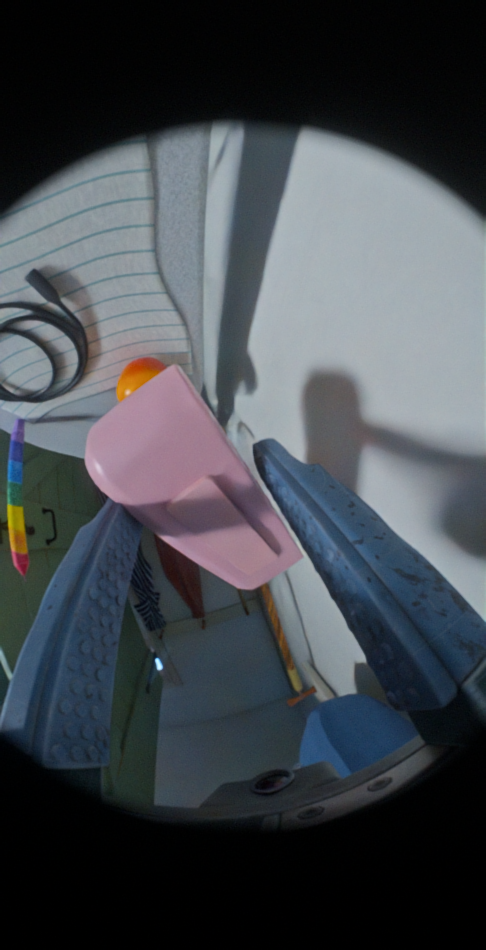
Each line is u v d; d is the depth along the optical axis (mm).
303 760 95
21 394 172
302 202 79
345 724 108
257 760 473
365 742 77
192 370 286
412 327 74
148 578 946
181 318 190
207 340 602
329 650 288
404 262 56
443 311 54
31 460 435
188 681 914
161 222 84
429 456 92
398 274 64
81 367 191
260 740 611
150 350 220
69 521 606
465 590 71
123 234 82
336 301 116
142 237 91
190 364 271
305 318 157
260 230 143
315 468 59
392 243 54
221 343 452
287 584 463
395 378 100
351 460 166
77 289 108
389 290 75
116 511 60
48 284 84
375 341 102
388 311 83
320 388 177
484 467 60
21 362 137
